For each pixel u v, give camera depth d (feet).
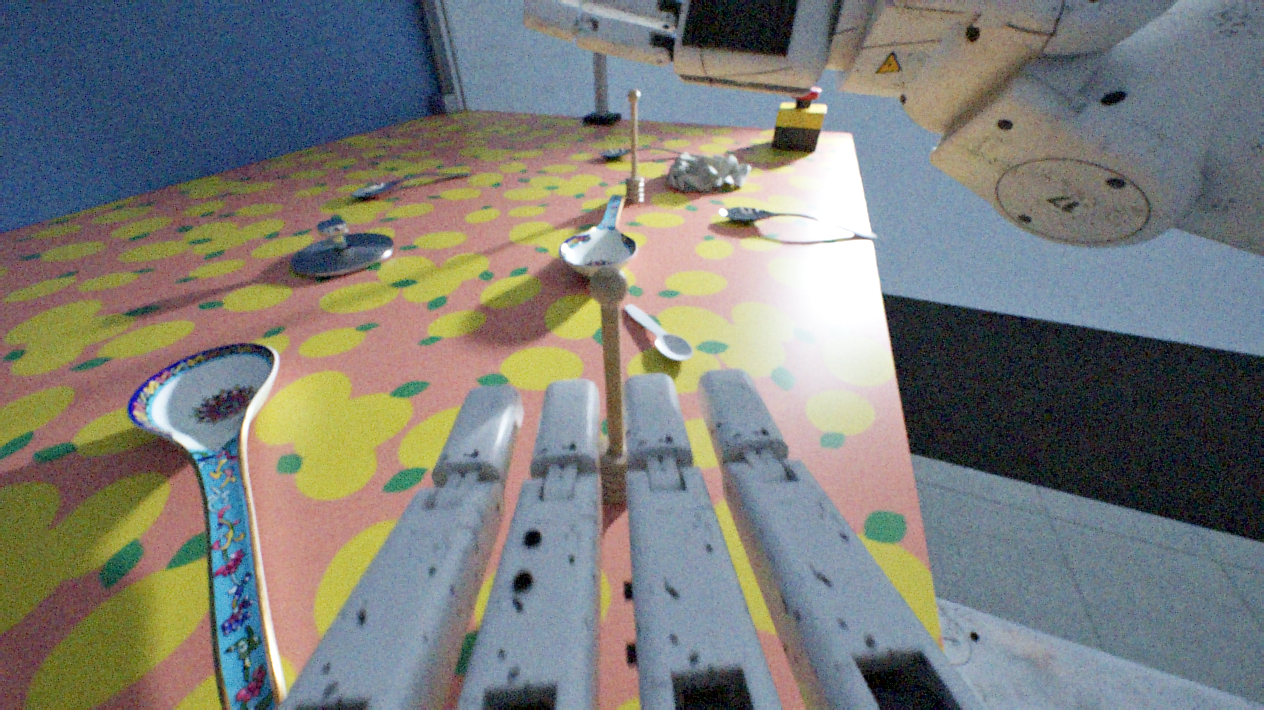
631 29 0.786
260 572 0.508
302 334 0.952
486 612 0.179
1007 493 3.366
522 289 1.100
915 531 0.584
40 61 1.416
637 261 1.218
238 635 0.456
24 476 0.661
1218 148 0.590
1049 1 0.559
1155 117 0.598
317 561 0.557
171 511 0.614
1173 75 0.598
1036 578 2.860
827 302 1.042
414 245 1.312
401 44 2.651
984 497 3.340
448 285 1.118
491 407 0.326
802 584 0.180
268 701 0.423
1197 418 3.983
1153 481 3.455
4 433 0.730
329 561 0.557
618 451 0.576
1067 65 0.619
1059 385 4.348
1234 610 2.690
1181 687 1.398
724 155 2.101
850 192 1.667
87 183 1.573
